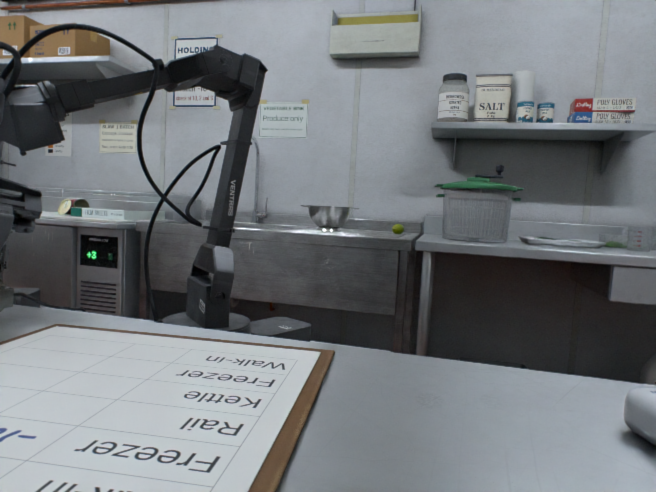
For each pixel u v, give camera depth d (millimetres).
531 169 2416
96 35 2811
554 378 322
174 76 586
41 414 218
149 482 170
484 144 2464
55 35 2708
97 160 3049
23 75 3018
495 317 2505
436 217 2523
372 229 2620
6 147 3217
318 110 2670
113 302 2232
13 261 2334
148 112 2936
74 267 2268
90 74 2902
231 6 2758
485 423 245
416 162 2555
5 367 274
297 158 2718
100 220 2183
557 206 2397
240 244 2105
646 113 2274
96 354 305
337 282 2006
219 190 668
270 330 738
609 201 2337
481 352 2534
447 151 2512
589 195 2355
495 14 2411
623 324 2356
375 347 2675
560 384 310
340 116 2641
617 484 195
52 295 2289
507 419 252
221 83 638
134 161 2982
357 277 1983
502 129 2170
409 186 2572
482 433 234
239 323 661
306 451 207
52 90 522
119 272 2216
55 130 547
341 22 2591
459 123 2200
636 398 238
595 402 282
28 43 492
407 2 2514
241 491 168
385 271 1953
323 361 318
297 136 2708
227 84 637
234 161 646
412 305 2565
